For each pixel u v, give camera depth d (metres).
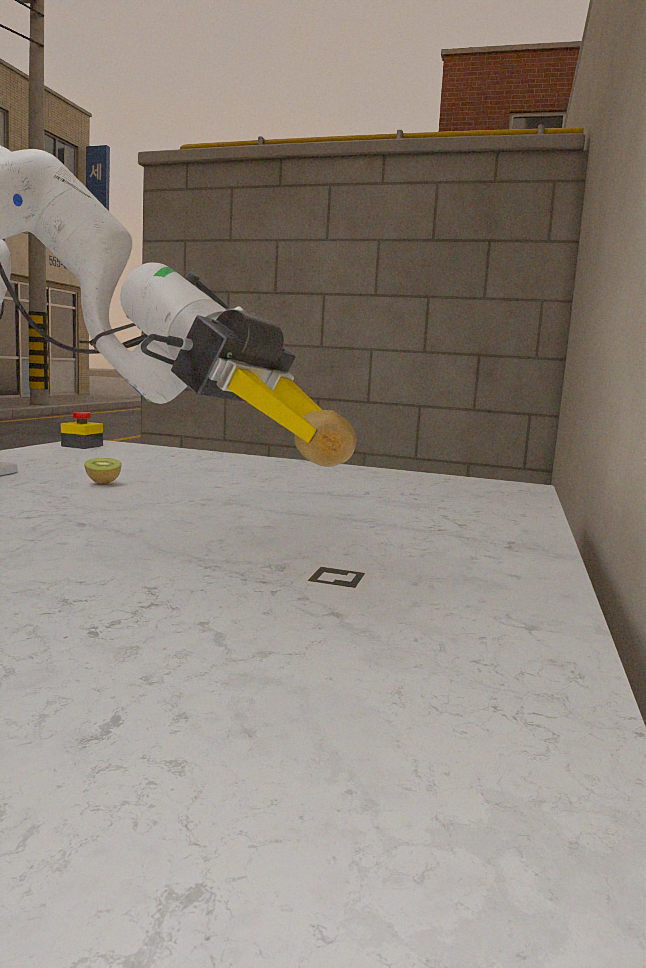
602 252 1.463
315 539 0.783
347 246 2.324
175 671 0.432
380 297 2.320
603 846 0.287
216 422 2.593
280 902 0.248
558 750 0.363
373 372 2.373
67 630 0.485
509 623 0.549
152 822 0.288
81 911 0.237
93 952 0.220
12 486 0.984
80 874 0.255
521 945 0.233
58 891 0.245
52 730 0.354
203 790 0.312
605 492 1.100
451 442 2.333
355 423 2.426
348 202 2.296
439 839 0.288
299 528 0.831
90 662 0.437
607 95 1.632
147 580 0.605
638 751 0.364
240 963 0.220
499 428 2.275
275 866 0.266
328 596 0.591
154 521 0.824
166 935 0.229
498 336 2.224
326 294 2.376
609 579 0.976
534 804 0.315
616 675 0.460
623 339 1.075
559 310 2.152
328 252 2.348
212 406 2.587
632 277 1.044
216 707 0.390
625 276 1.114
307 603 0.571
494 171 2.138
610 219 1.376
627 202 1.163
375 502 1.020
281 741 0.358
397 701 0.409
